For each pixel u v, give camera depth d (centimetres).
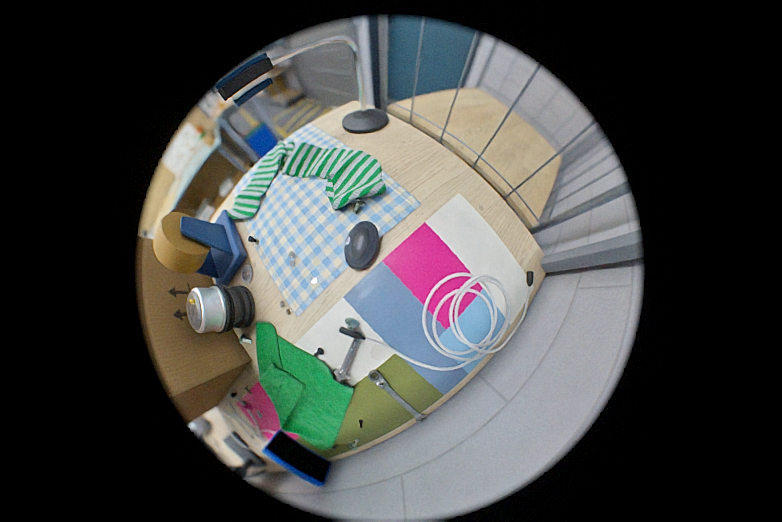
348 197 22.5
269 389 19.9
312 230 24.9
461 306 23.7
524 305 23.8
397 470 12.5
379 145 27.5
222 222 22.3
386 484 10.1
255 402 20.3
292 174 25.1
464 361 22.6
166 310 8.5
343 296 23.8
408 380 22.2
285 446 15.9
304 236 24.7
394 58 57.5
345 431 20.4
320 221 25.1
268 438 18.6
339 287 24.0
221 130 55.7
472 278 23.2
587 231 17.5
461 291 22.9
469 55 9.0
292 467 11.9
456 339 23.0
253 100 47.8
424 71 60.0
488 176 33.1
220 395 16.9
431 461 11.9
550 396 8.7
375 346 22.9
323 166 25.3
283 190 25.9
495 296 23.9
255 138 81.6
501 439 9.1
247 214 23.8
